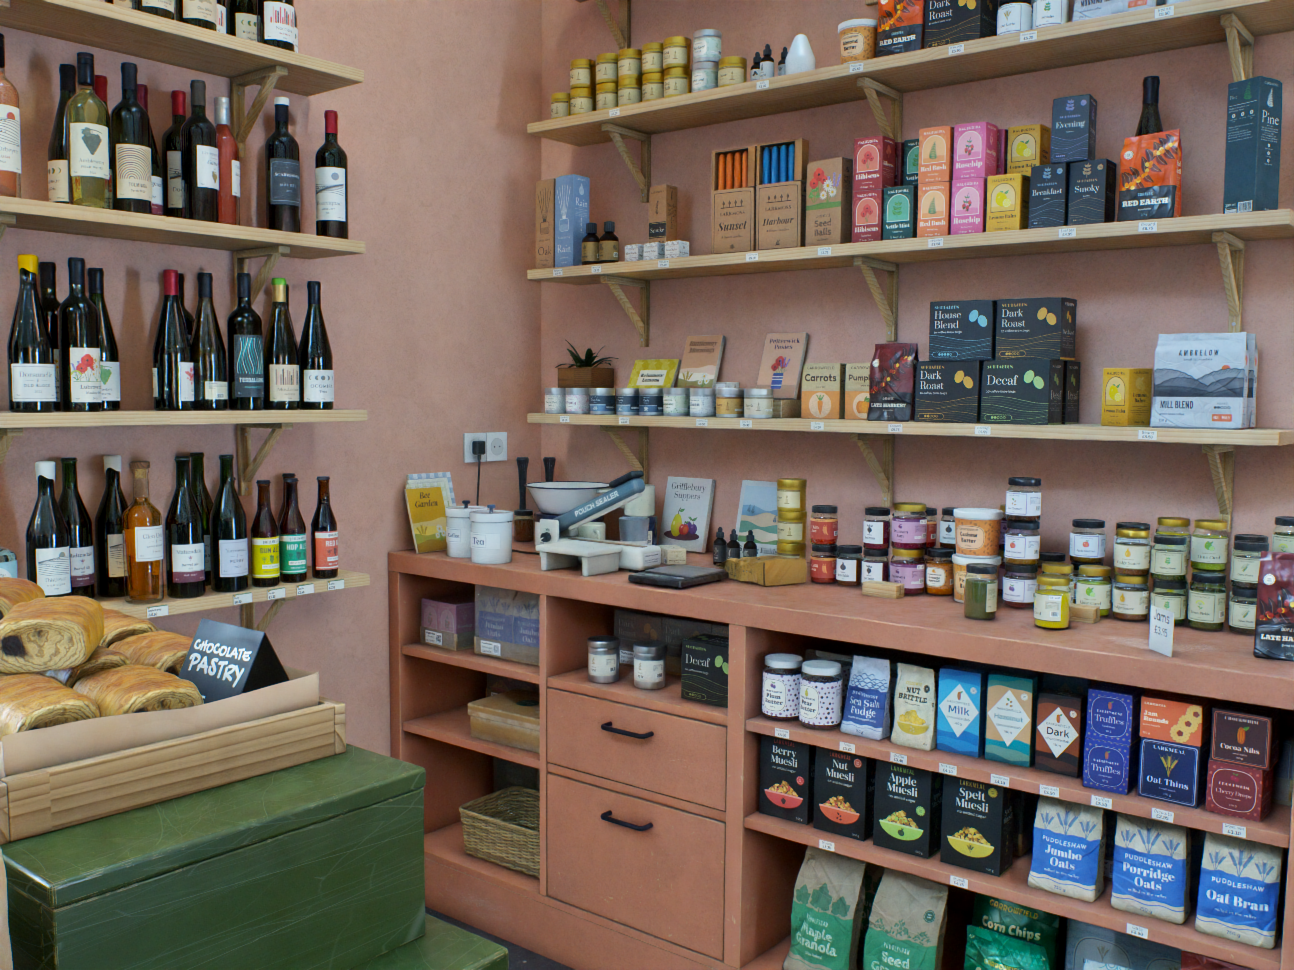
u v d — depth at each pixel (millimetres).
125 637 1151
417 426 3182
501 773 3391
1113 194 2335
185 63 2551
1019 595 2346
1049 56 2435
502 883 2927
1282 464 2301
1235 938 1894
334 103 2906
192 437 2663
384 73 3020
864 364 2754
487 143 3317
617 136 3119
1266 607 1911
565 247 3190
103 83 2384
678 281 3202
